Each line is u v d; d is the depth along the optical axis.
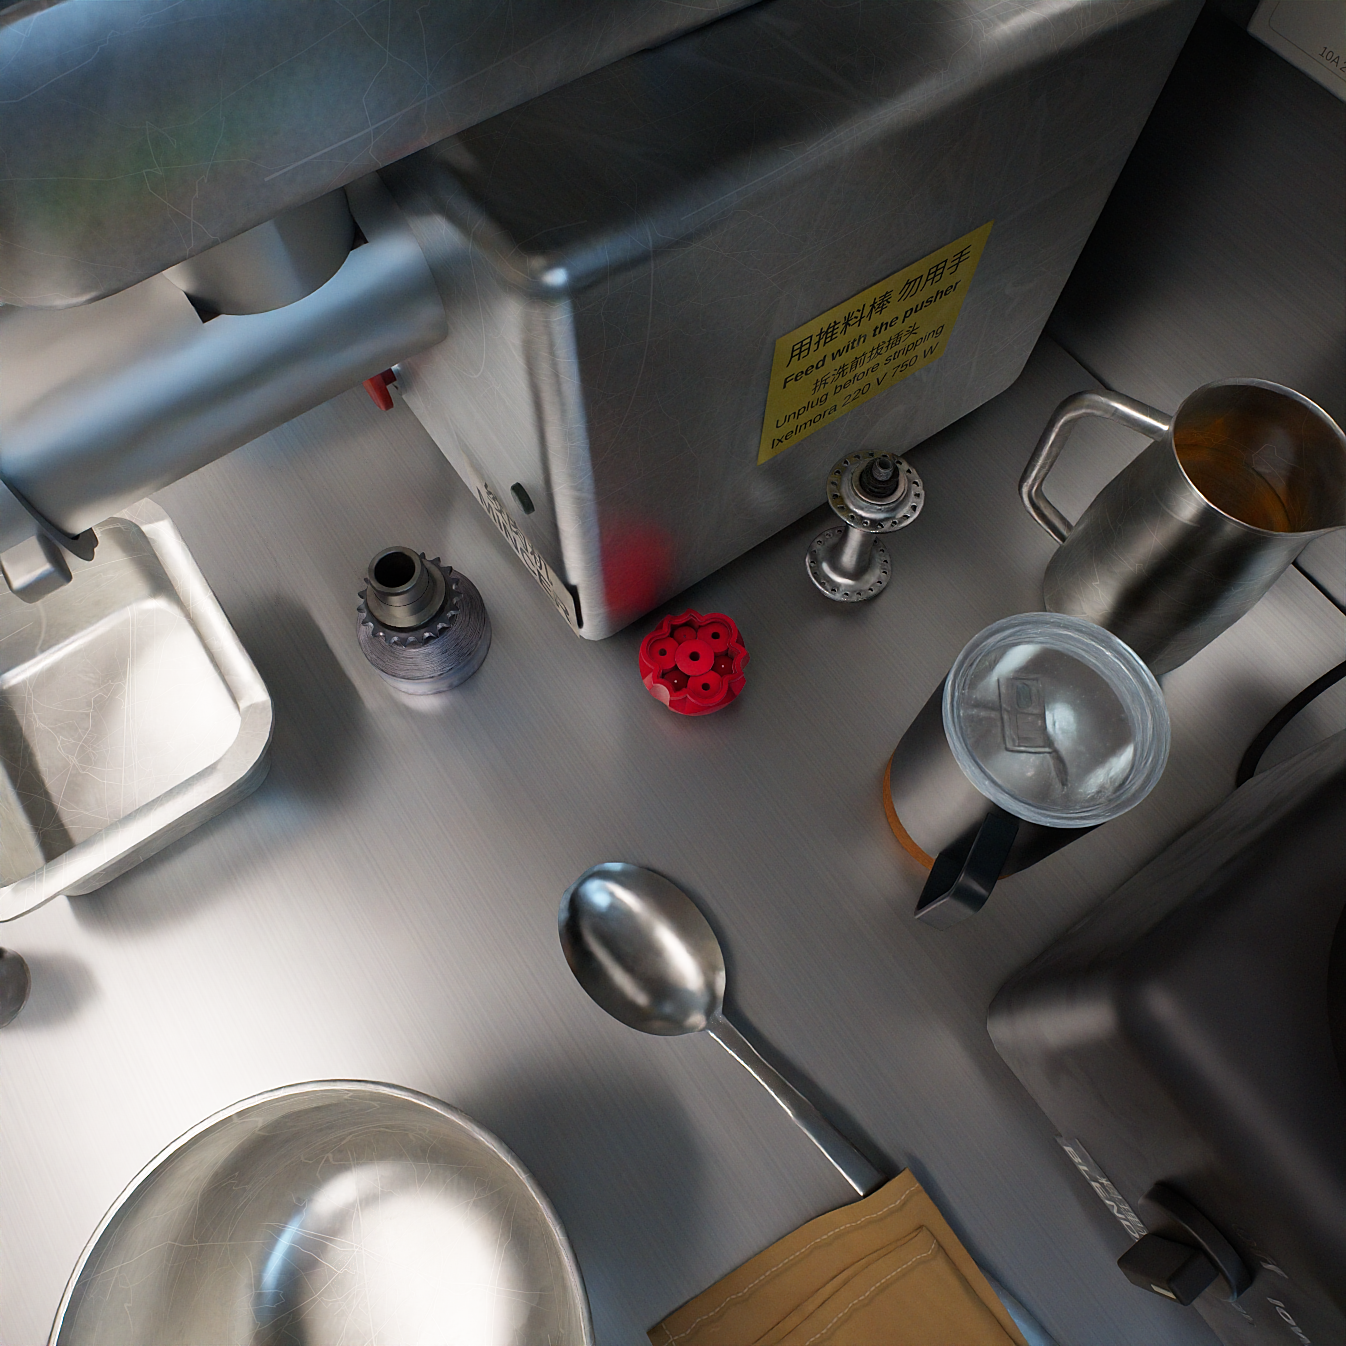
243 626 0.516
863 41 0.299
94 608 0.505
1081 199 0.410
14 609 0.475
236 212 0.170
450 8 0.163
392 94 0.170
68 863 0.401
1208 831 0.399
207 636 0.442
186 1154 0.322
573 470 0.345
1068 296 0.570
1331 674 0.495
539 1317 0.383
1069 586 0.488
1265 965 0.286
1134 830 0.475
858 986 0.446
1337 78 0.349
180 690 0.499
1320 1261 0.265
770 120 0.284
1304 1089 0.272
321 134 0.168
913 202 0.335
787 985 0.446
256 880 0.463
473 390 0.376
